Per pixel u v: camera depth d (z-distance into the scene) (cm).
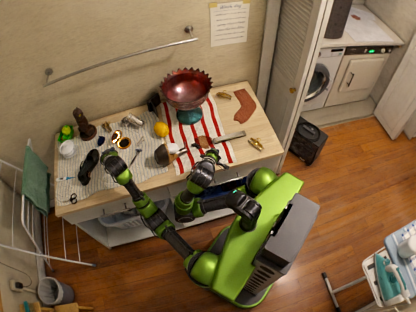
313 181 235.8
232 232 106.5
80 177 132.4
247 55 154.0
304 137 216.9
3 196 164.9
